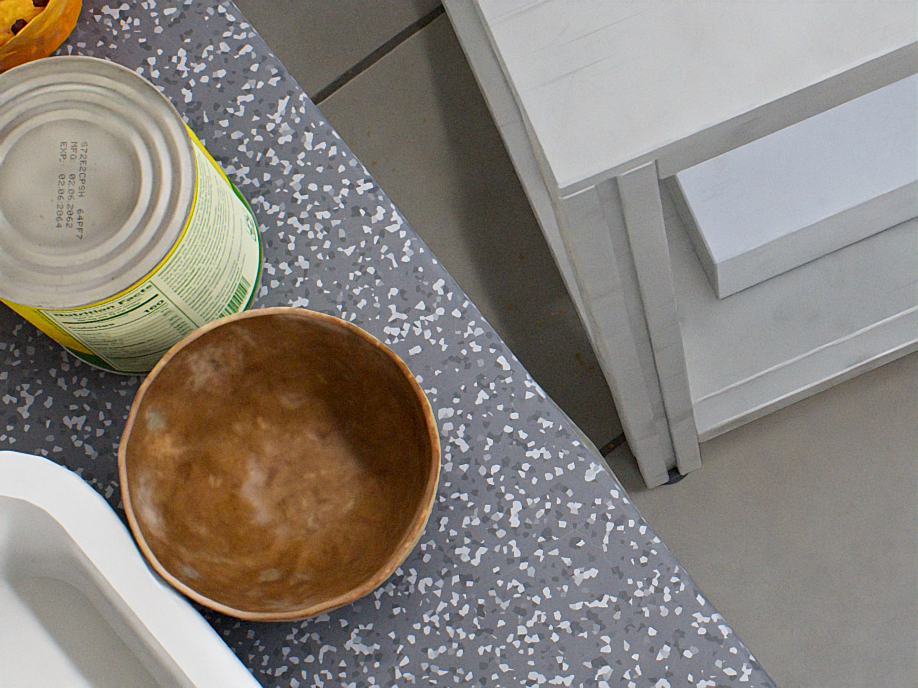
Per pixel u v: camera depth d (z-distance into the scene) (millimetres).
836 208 1507
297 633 789
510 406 807
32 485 741
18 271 714
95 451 802
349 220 821
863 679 1687
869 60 958
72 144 723
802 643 1693
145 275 712
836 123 1520
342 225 821
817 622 1696
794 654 1691
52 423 804
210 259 753
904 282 1600
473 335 813
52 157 722
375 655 787
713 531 1710
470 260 1754
